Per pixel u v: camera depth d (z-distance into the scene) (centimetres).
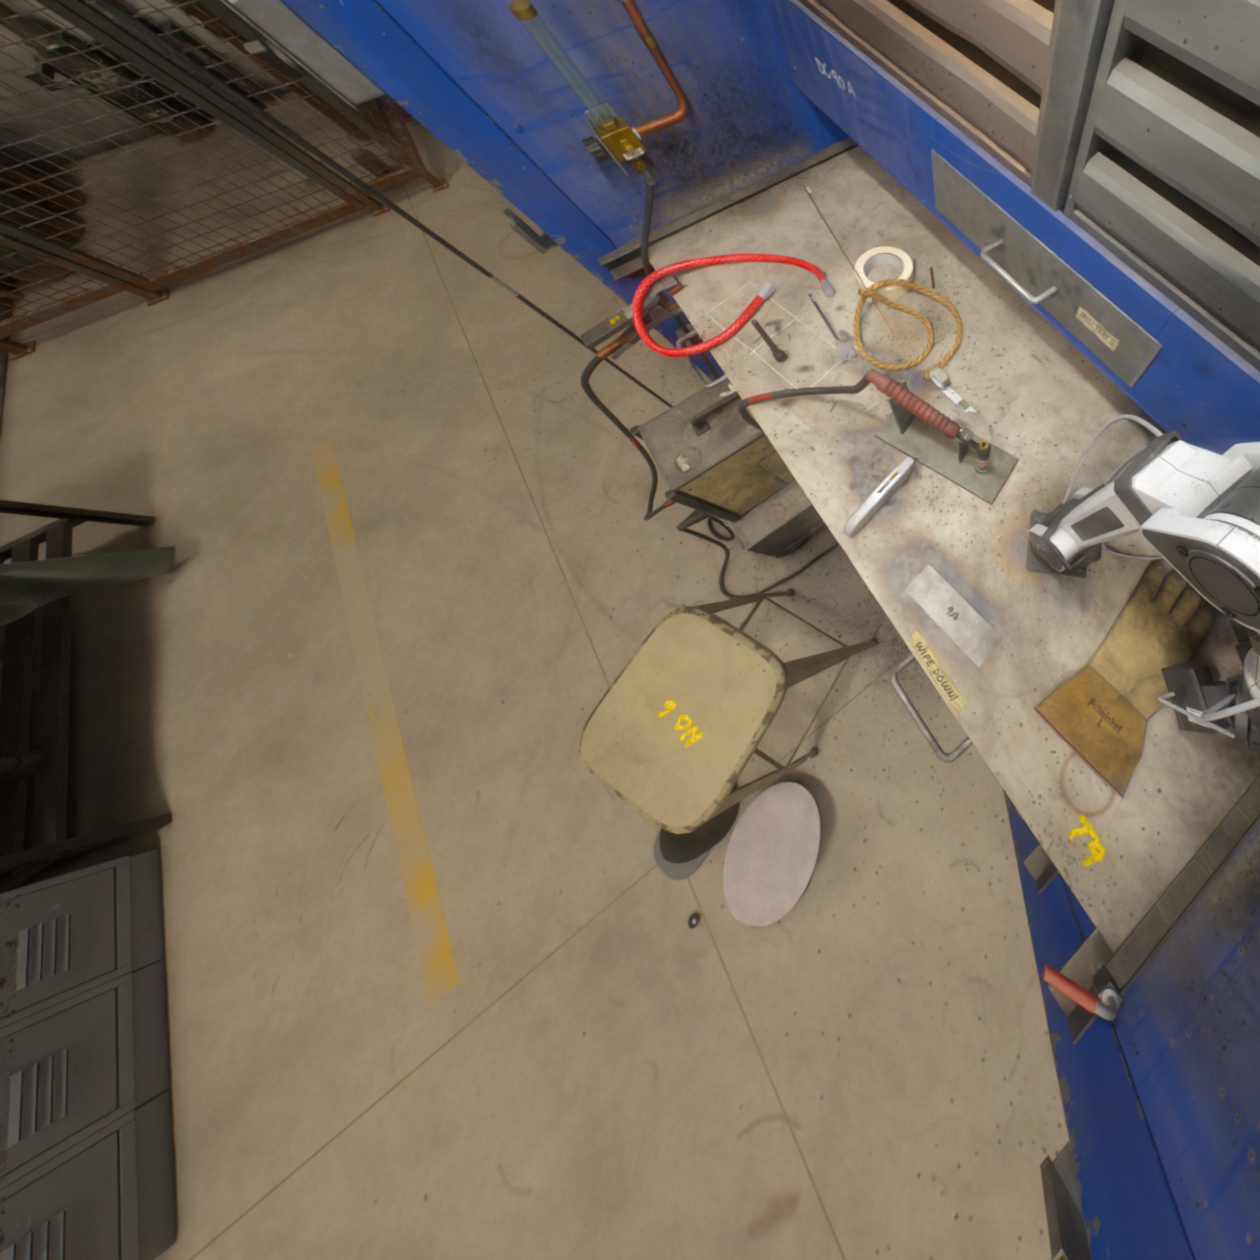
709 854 117.7
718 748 76.7
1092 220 44.5
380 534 152.1
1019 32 37.6
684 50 67.3
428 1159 97.0
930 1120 99.1
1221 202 32.5
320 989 107.6
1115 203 40.1
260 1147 97.7
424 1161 96.9
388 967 109.1
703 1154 97.2
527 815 121.1
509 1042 104.0
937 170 57.6
